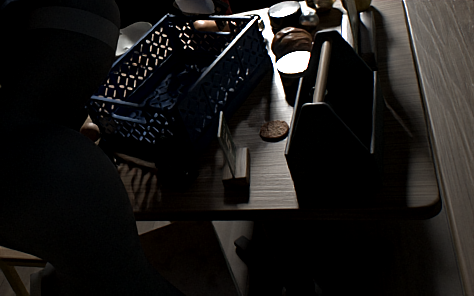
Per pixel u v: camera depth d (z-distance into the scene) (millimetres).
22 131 727
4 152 702
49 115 783
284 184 928
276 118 1076
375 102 905
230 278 939
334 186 881
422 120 926
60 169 668
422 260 1509
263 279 1651
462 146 576
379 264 1548
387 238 1604
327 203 861
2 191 677
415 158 867
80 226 661
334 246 1650
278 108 1099
